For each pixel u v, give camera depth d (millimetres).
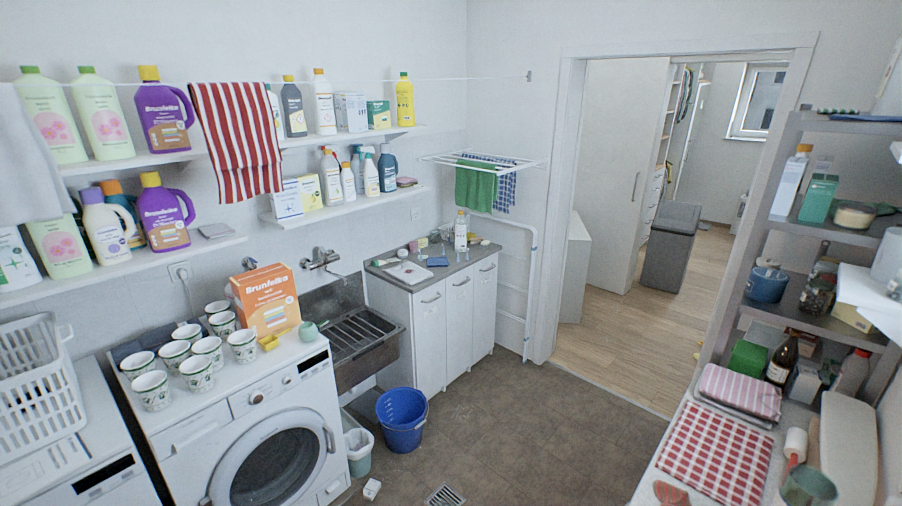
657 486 1066
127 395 1273
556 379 2758
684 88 4398
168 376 1352
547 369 2853
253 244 1835
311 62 1807
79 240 1242
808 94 1533
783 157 1183
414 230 2595
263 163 1289
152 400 1186
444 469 2133
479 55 2456
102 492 1093
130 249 1425
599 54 1980
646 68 3083
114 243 1310
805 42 1487
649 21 1808
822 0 1435
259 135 1256
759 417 1260
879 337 1200
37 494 988
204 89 1121
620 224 3595
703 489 1062
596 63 3317
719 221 5488
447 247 2612
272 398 1418
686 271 4256
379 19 2001
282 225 1665
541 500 1972
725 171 5267
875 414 1211
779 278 1358
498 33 2325
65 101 1174
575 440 2295
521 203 2580
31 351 1279
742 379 1384
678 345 3092
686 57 2929
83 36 1255
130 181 1440
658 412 2479
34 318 1266
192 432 1235
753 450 1173
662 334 3225
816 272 1490
